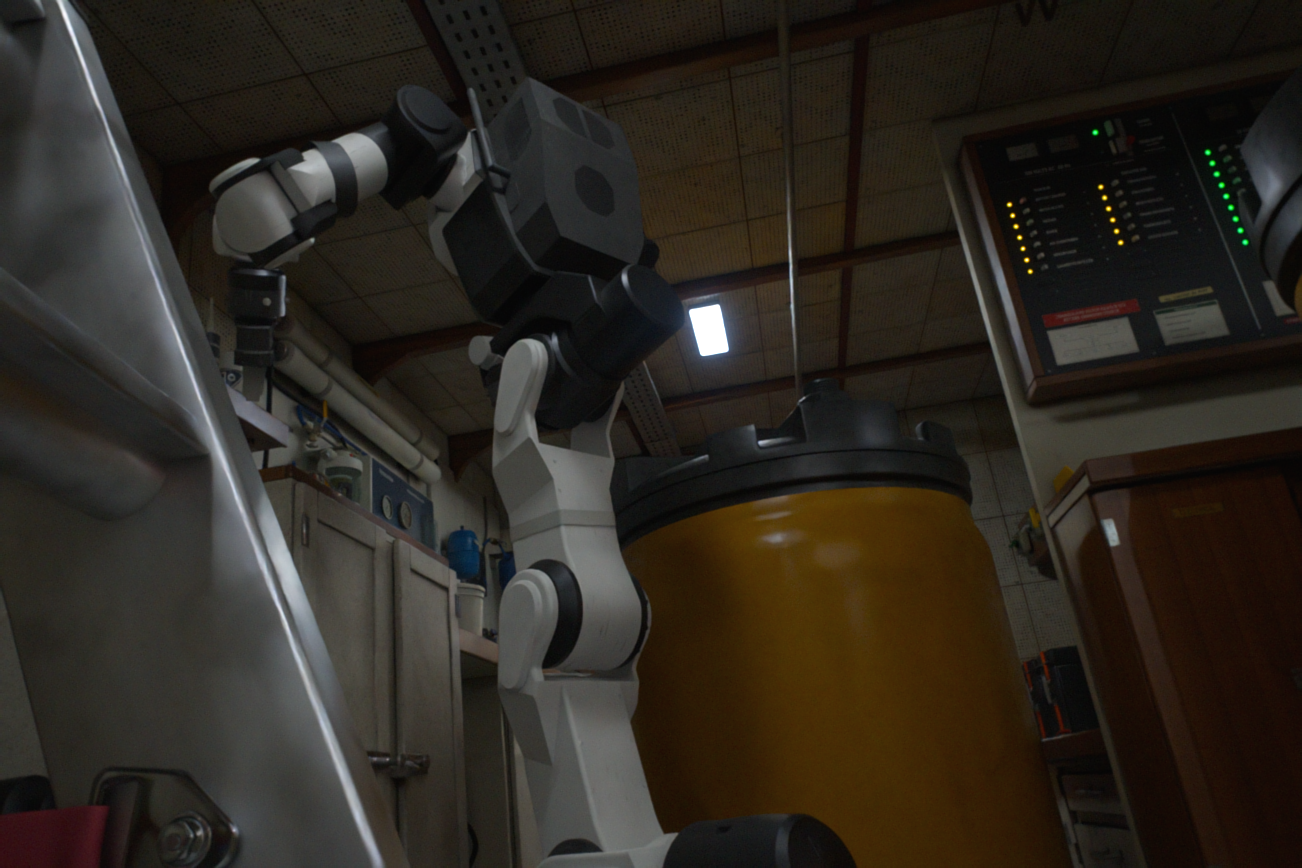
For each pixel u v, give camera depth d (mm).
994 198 2235
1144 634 1661
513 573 4244
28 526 335
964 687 1941
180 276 397
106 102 421
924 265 3154
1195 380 2095
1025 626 3962
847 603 1957
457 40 1926
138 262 373
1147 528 1721
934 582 2017
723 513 2110
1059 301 2116
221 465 338
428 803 1765
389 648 1740
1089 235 2158
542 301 1370
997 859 1813
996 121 2416
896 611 1960
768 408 4185
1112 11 2164
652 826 1168
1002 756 1921
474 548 3679
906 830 1795
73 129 401
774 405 4162
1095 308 2094
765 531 2047
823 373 3854
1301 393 2043
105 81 439
